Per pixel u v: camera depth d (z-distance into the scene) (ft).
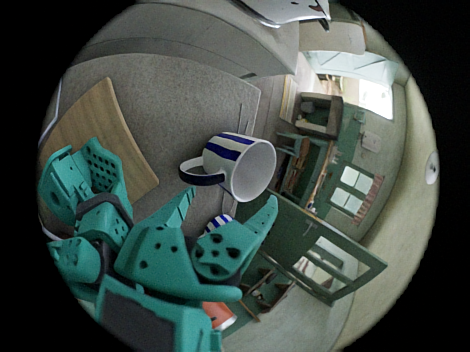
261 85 3.547
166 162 0.494
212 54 0.538
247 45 0.411
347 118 4.602
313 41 1.861
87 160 0.167
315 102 5.475
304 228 2.839
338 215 5.839
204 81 0.427
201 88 0.438
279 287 2.726
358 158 4.564
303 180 7.832
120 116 0.243
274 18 0.198
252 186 0.640
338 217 5.832
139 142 0.372
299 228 2.968
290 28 0.341
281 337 0.921
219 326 0.488
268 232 0.252
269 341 0.850
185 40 0.337
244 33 0.302
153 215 0.215
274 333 1.115
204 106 0.495
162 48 0.360
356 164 4.723
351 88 8.647
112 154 0.259
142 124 0.350
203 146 0.592
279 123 5.202
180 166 0.437
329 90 9.569
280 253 3.594
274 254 3.823
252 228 0.218
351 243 1.708
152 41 0.248
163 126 0.416
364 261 1.265
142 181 0.398
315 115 6.277
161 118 0.395
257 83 3.403
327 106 5.177
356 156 4.656
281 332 1.107
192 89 0.416
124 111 0.270
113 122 0.230
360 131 4.122
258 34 0.305
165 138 0.446
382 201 3.269
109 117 0.209
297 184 7.556
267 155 0.586
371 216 3.861
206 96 0.474
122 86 0.211
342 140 5.231
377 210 3.532
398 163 2.190
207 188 0.727
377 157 3.476
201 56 0.559
